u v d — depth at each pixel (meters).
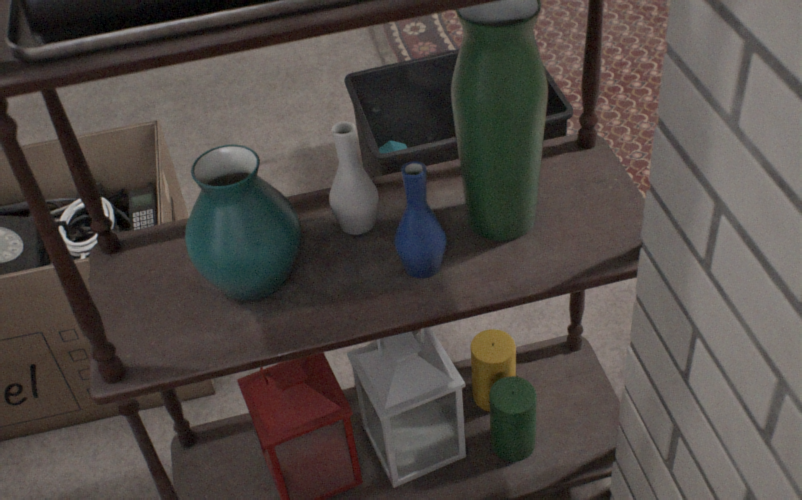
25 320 1.517
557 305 1.824
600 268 1.137
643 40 2.447
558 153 1.298
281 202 1.100
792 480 0.758
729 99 0.717
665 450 1.024
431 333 1.401
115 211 1.832
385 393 1.317
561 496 1.529
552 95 1.928
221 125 2.330
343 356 1.773
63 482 1.620
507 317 1.812
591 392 1.524
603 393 1.520
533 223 1.193
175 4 0.816
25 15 0.794
